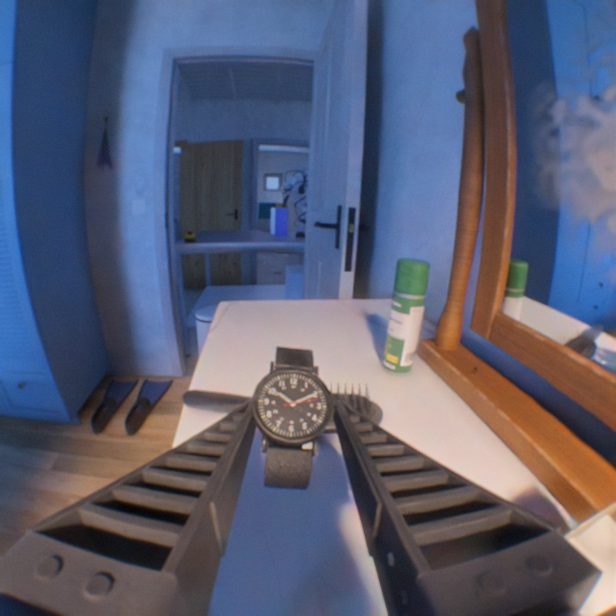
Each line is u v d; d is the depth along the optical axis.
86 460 1.007
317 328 0.554
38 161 0.818
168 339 1.690
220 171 3.249
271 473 0.110
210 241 1.891
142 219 1.413
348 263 0.829
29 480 0.794
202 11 1.003
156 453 1.157
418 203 0.664
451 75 0.444
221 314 0.600
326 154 1.040
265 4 1.051
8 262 0.801
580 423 0.260
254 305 0.665
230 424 0.103
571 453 0.194
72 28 0.730
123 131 1.197
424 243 0.655
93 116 1.111
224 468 0.070
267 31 1.131
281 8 1.077
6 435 0.967
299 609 0.121
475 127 0.300
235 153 3.172
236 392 0.347
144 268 1.516
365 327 0.570
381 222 0.893
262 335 0.511
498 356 0.429
